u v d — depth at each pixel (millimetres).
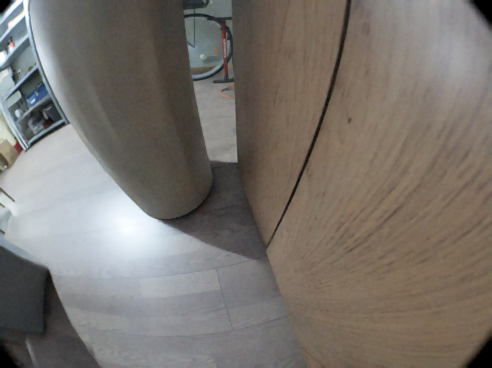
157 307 341
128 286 368
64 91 142
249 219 524
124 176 325
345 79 68
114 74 165
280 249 264
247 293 382
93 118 198
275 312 345
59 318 210
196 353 262
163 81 233
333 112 88
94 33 100
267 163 238
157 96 241
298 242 185
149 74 204
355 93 66
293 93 124
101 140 237
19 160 861
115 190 594
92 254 414
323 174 116
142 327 292
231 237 487
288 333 302
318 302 147
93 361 149
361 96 63
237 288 391
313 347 161
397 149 53
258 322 328
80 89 151
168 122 292
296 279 210
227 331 312
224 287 393
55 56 89
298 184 160
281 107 152
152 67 200
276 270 320
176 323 317
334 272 116
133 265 414
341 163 94
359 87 62
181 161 379
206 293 380
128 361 200
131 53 159
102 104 187
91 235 459
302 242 174
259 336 302
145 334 279
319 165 118
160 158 328
